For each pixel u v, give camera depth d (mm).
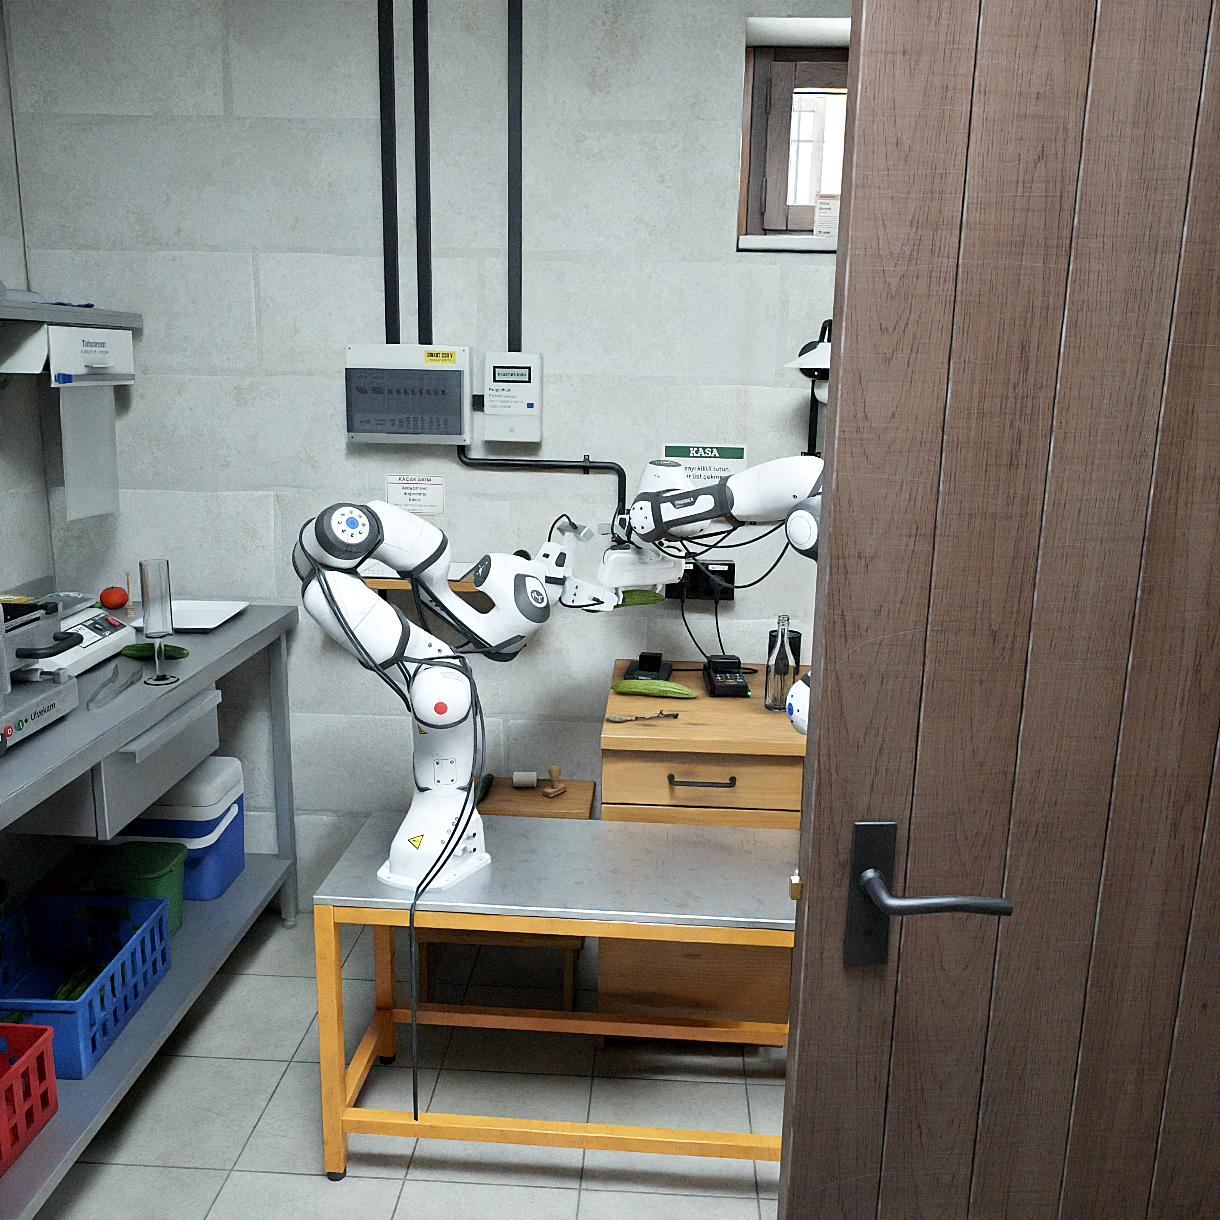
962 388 958
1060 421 969
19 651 1753
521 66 2504
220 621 2524
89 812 1864
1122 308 950
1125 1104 1129
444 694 1891
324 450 2735
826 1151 1121
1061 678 1022
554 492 2731
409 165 2580
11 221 2609
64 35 2554
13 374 2577
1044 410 966
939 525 984
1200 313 955
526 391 2617
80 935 2363
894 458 968
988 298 942
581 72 2518
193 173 2606
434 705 1889
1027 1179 1142
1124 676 1025
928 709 1021
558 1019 2327
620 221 2584
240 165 2597
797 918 1092
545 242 2603
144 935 2232
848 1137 1118
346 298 2652
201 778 2644
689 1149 1972
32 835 2778
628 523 2301
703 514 2047
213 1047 2426
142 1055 2074
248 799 2950
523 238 2603
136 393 2727
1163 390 970
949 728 1027
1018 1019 1099
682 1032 2313
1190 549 1002
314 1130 2172
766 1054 2443
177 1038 2455
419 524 2038
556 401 2682
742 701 2474
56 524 2809
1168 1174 1151
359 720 2885
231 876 2743
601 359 2655
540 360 2605
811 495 1914
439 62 2527
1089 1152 1139
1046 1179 1143
